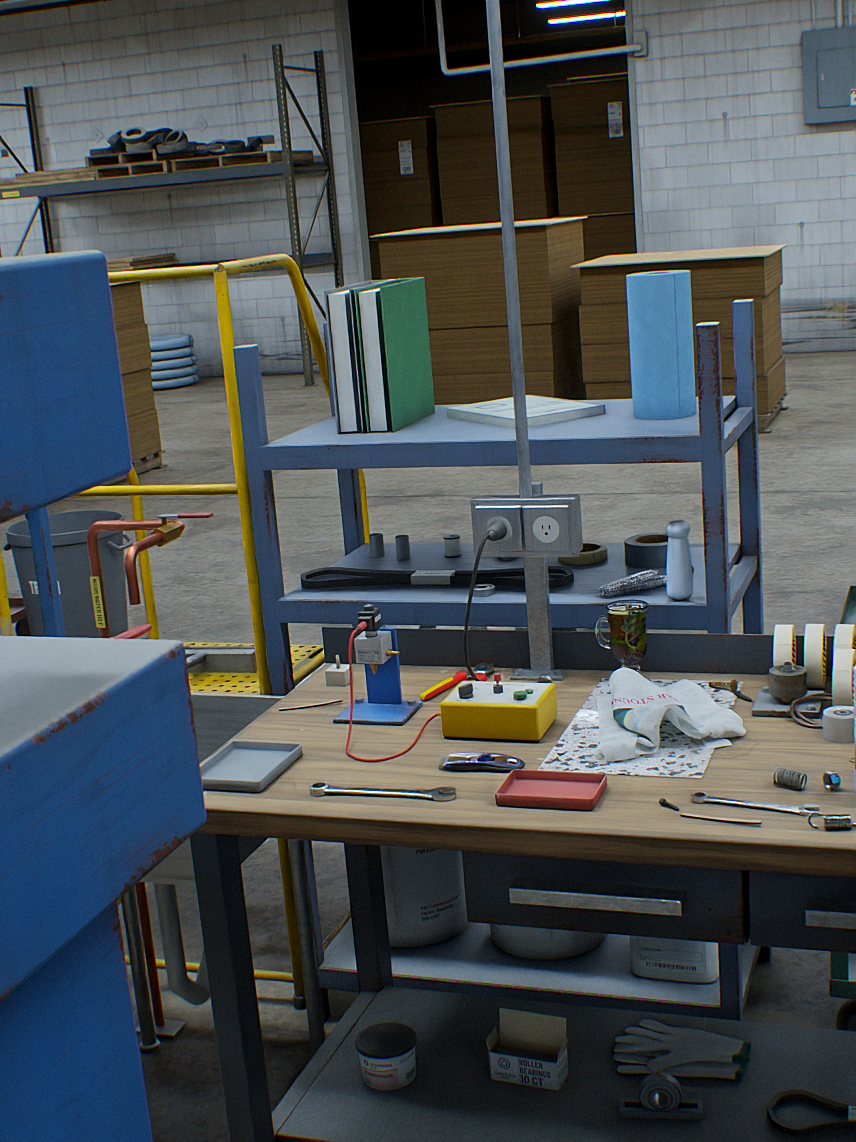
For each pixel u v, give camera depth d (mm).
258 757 2537
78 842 803
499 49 2563
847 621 3284
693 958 3140
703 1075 2674
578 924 2248
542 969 3270
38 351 801
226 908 2433
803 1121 2533
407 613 3065
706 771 2329
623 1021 2887
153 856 877
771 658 2737
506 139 2600
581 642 2848
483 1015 2949
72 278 831
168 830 894
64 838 791
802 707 2533
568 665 2868
